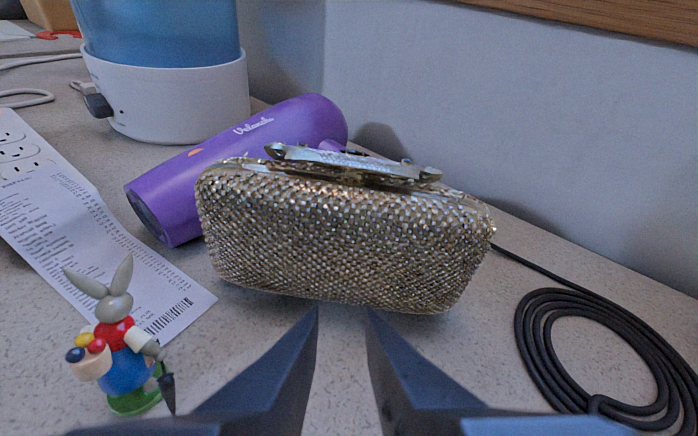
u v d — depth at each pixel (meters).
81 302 0.208
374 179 0.182
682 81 0.246
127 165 0.336
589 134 0.298
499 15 0.298
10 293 0.207
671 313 0.268
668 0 0.223
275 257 0.184
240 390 0.068
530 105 0.317
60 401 0.164
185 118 0.359
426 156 0.416
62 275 0.222
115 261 0.237
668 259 0.306
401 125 0.417
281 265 0.188
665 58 0.246
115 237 0.253
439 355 0.211
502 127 0.342
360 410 0.179
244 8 0.491
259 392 0.068
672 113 0.258
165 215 0.219
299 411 0.087
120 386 0.148
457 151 0.386
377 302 0.206
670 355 0.229
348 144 0.443
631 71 0.261
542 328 0.239
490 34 0.309
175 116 0.354
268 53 0.505
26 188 0.236
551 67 0.292
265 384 0.070
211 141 0.259
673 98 0.254
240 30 0.519
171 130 0.362
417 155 0.424
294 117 0.295
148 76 0.321
